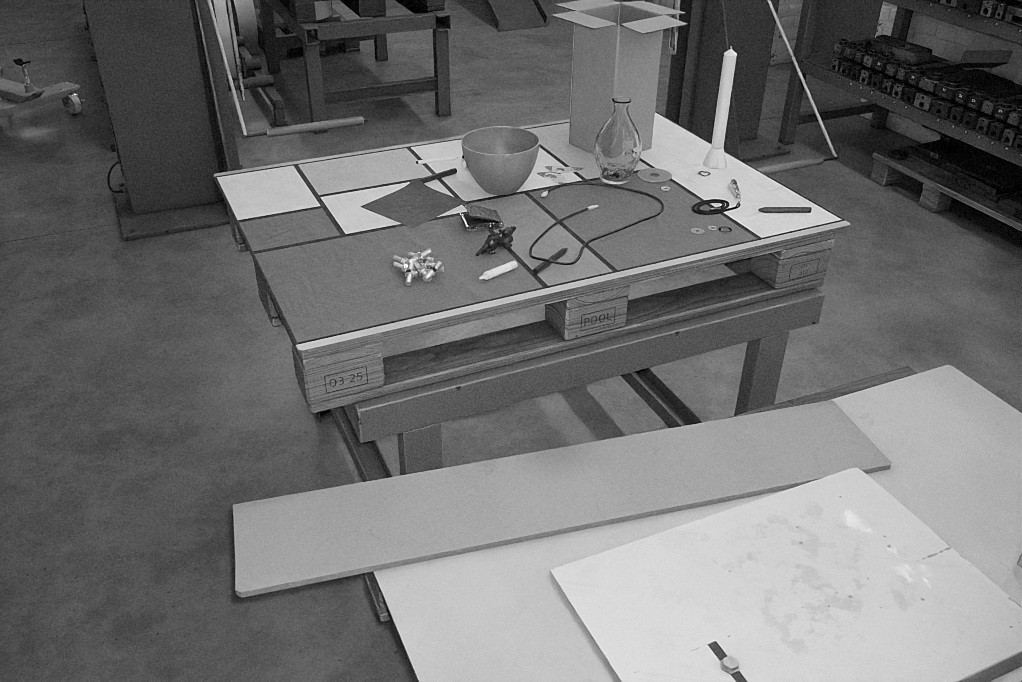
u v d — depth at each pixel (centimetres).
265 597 225.2
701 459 165.5
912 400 183.1
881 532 117.5
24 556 235.7
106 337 322.1
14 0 731.2
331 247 192.3
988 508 157.3
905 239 392.9
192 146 395.0
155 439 275.5
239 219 203.1
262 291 196.3
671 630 104.1
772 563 112.9
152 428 279.9
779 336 209.1
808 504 121.8
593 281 181.4
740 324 201.6
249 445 273.6
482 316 173.8
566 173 226.8
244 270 363.8
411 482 159.5
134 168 389.7
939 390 186.1
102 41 360.1
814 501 122.3
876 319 337.7
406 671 207.7
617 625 104.7
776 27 591.7
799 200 214.8
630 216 206.5
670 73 461.5
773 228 202.2
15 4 720.4
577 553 147.6
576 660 130.3
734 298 201.7
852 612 106.4
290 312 170.3
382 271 183.9
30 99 485.8
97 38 358.8
